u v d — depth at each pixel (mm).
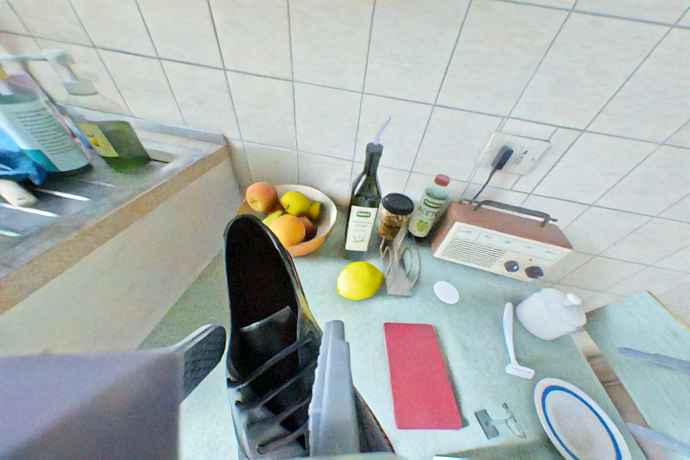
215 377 314
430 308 439
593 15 317
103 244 329
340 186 595
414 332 389
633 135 407
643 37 323
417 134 469
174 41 426
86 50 464
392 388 322
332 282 457
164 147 501
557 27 330
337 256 512
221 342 121
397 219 510
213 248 589
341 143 511
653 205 489
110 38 441
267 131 521
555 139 432
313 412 60
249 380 97
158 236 417
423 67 390
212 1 376
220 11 383
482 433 303
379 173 548
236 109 498
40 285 269
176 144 515
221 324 369
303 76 430
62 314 296
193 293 403
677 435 377
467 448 289
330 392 65
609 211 516
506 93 395
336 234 567
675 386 396
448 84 400
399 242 573
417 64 388
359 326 394
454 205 485
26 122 315
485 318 437
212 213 557
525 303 436
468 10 334
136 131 550
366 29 368
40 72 515
